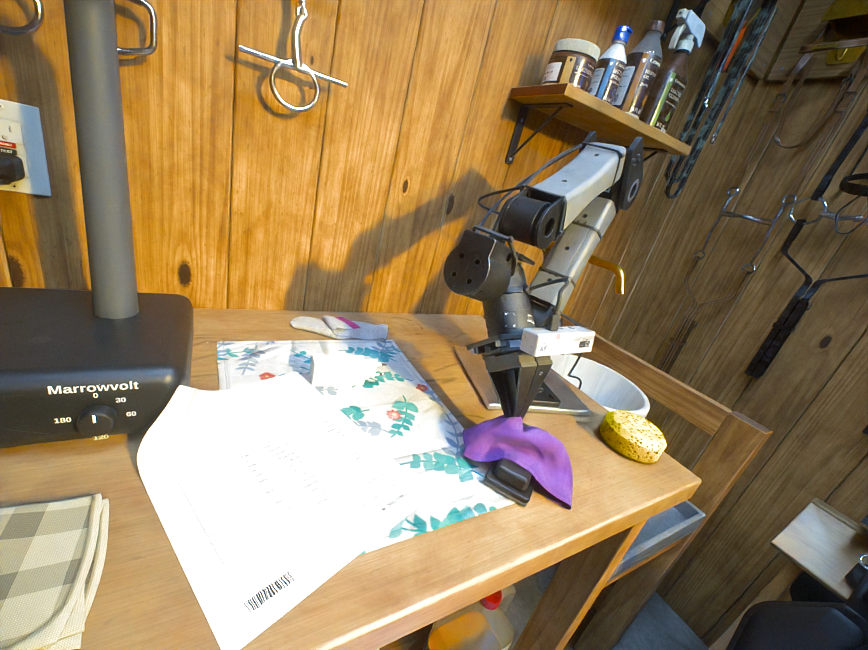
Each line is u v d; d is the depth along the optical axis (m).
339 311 0.818
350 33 0.603
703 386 1.251
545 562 0.389
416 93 0.691
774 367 1.095
